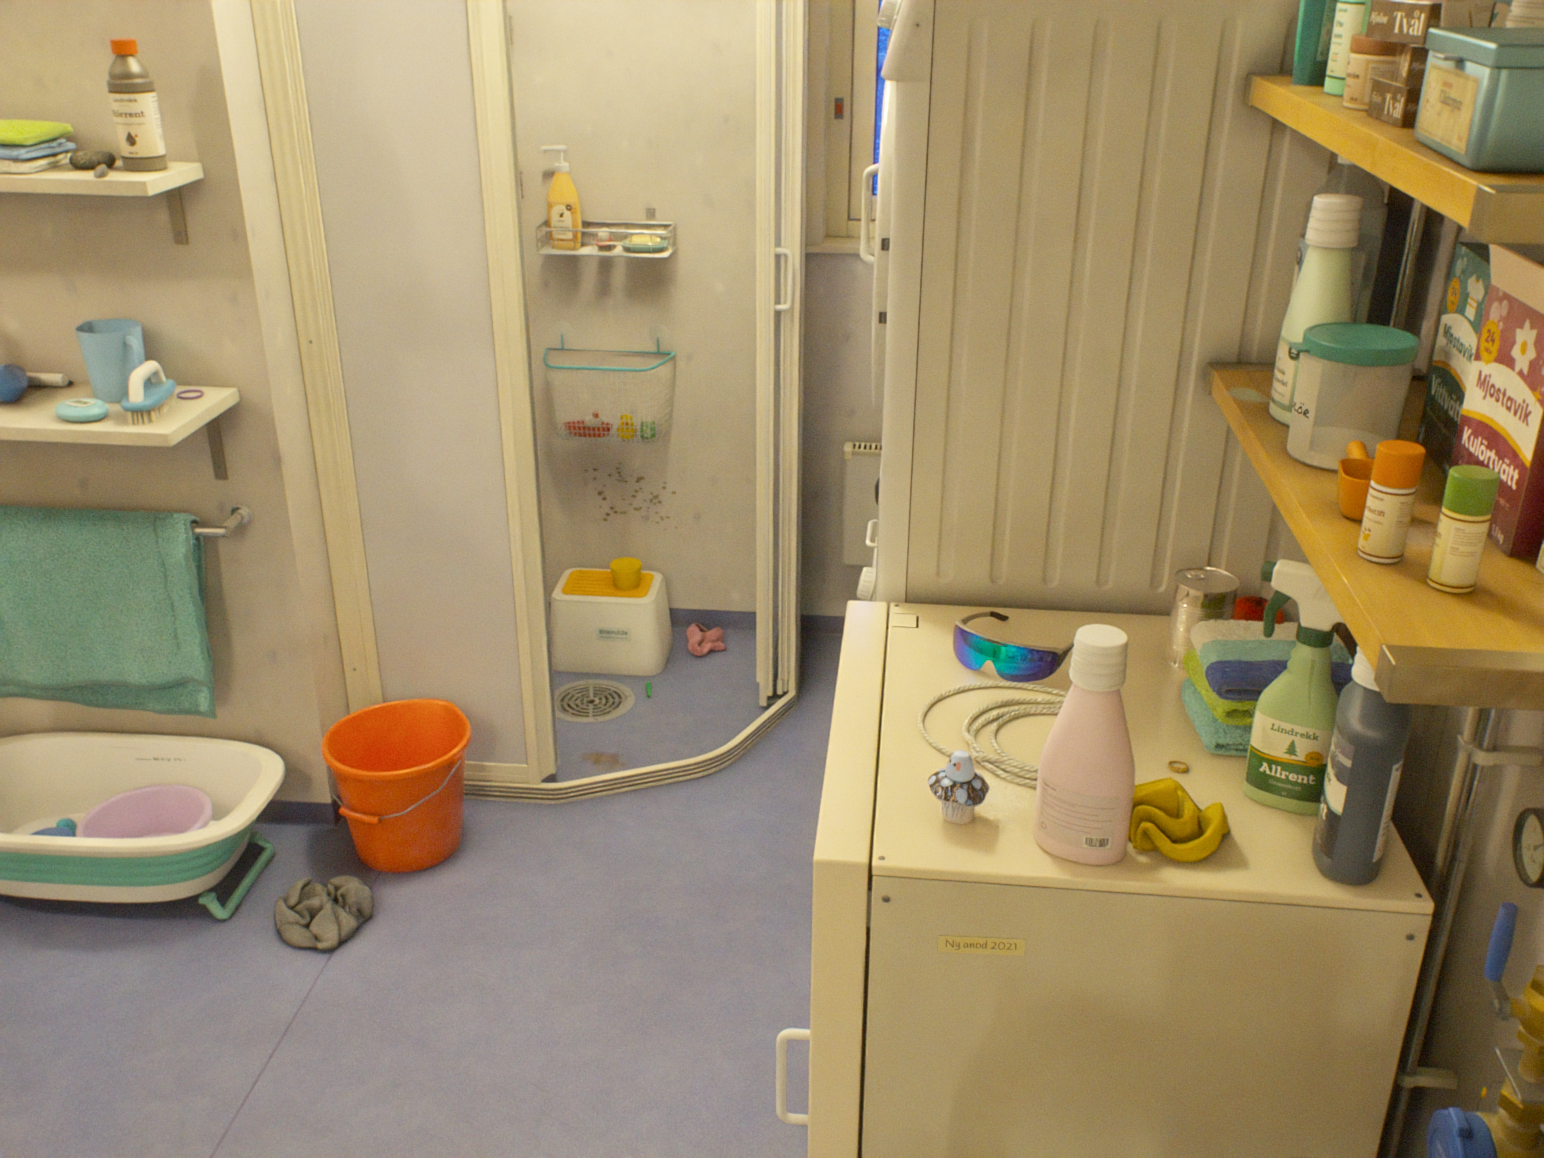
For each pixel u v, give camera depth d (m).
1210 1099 1.467
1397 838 1.439
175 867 2.636
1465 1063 1.510
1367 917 1.357
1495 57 0.945
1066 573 1.906
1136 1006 1.429
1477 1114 1.264
